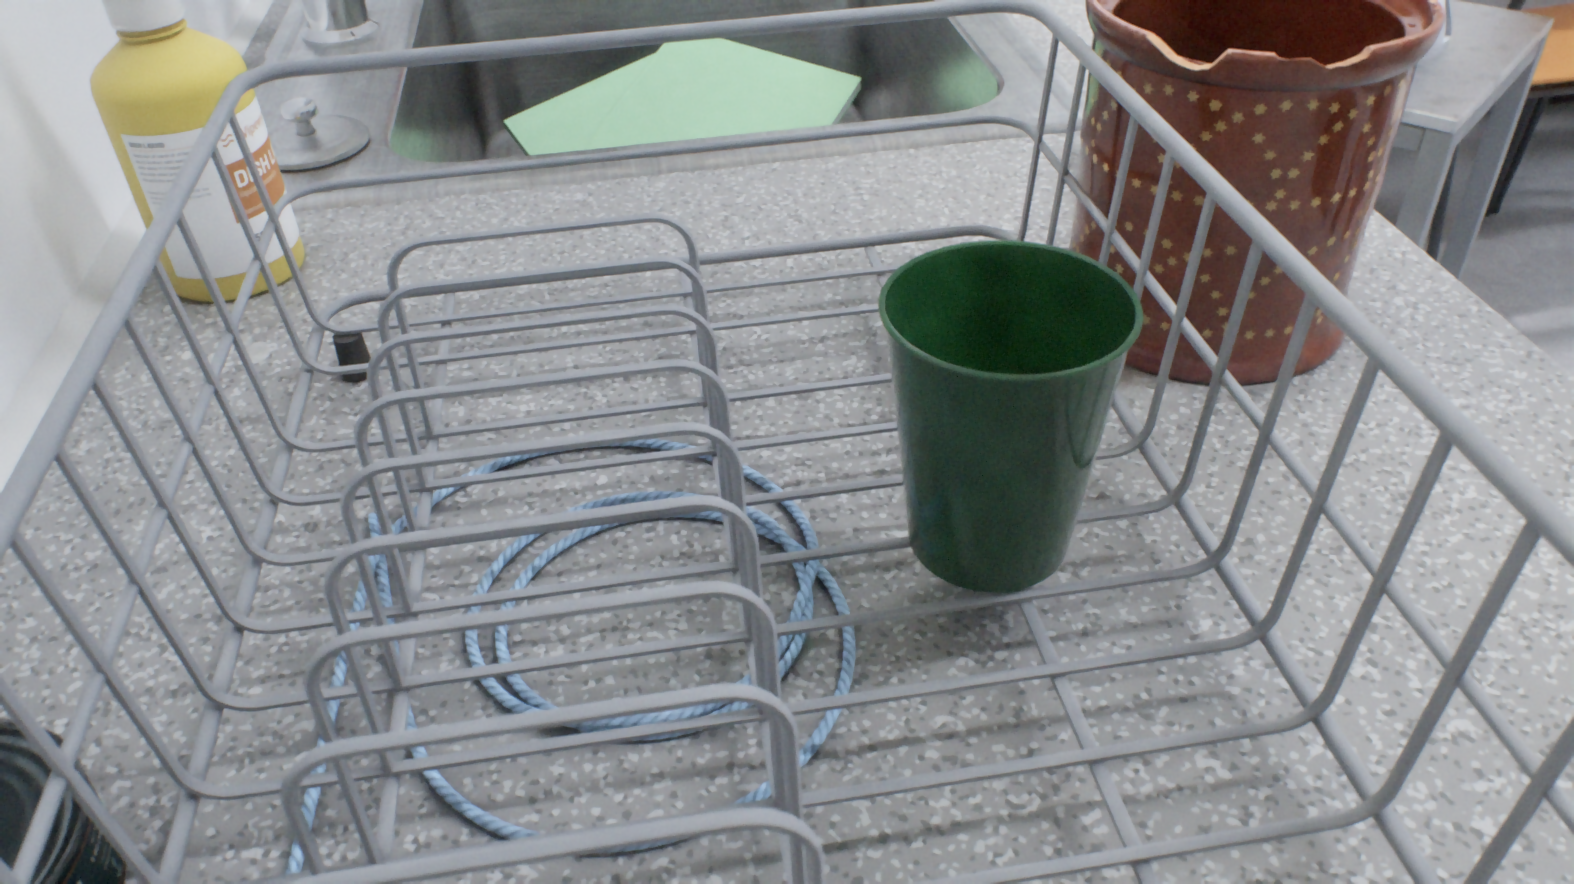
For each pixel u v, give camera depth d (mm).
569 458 463
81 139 593
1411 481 434
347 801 284
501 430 478
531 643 388
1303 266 315
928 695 338
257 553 385
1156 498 432
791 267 572
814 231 599
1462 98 1300
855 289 554
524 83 1110
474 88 1075
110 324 315
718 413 383
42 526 442
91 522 443
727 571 380
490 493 448
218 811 341
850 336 523
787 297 550
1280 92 412
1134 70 437
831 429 471
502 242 602
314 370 473
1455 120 1259
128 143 516
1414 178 1314
